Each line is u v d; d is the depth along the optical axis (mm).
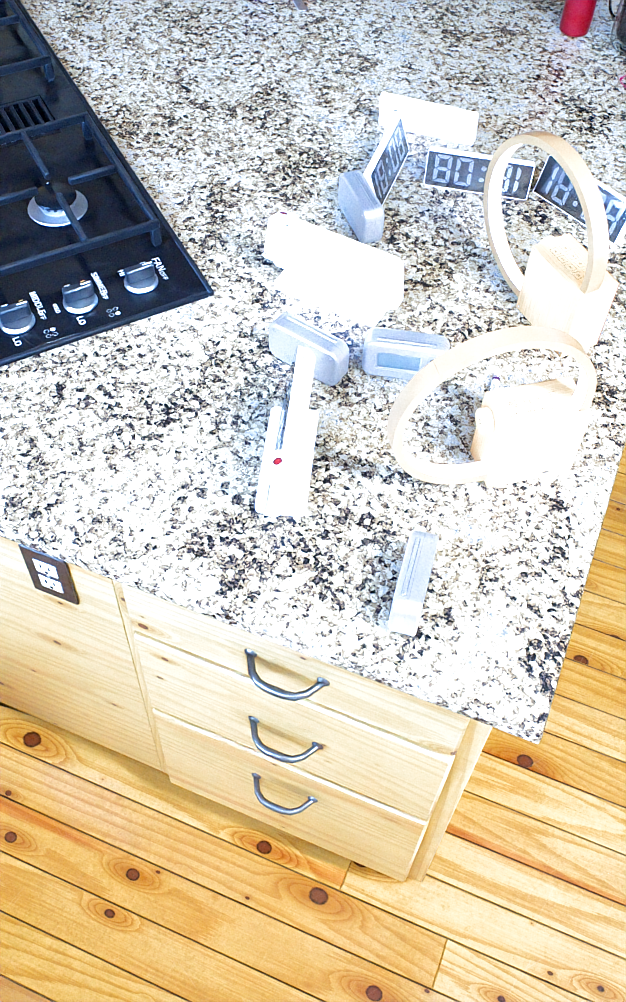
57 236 1446
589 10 1773
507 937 1755
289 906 1778
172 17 1824
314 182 1547
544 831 1866
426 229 1486
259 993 1693
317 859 1827
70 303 1352
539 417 1126
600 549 2244
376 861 1649
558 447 1169
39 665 1630
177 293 1381
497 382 1292
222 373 1305
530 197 1537
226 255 1442
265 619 1090
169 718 1516
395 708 1168
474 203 1525
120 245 1437
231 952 1731
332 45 1780
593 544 1159
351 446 1237
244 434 1244
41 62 1646
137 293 1376
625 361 1334
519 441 1137
